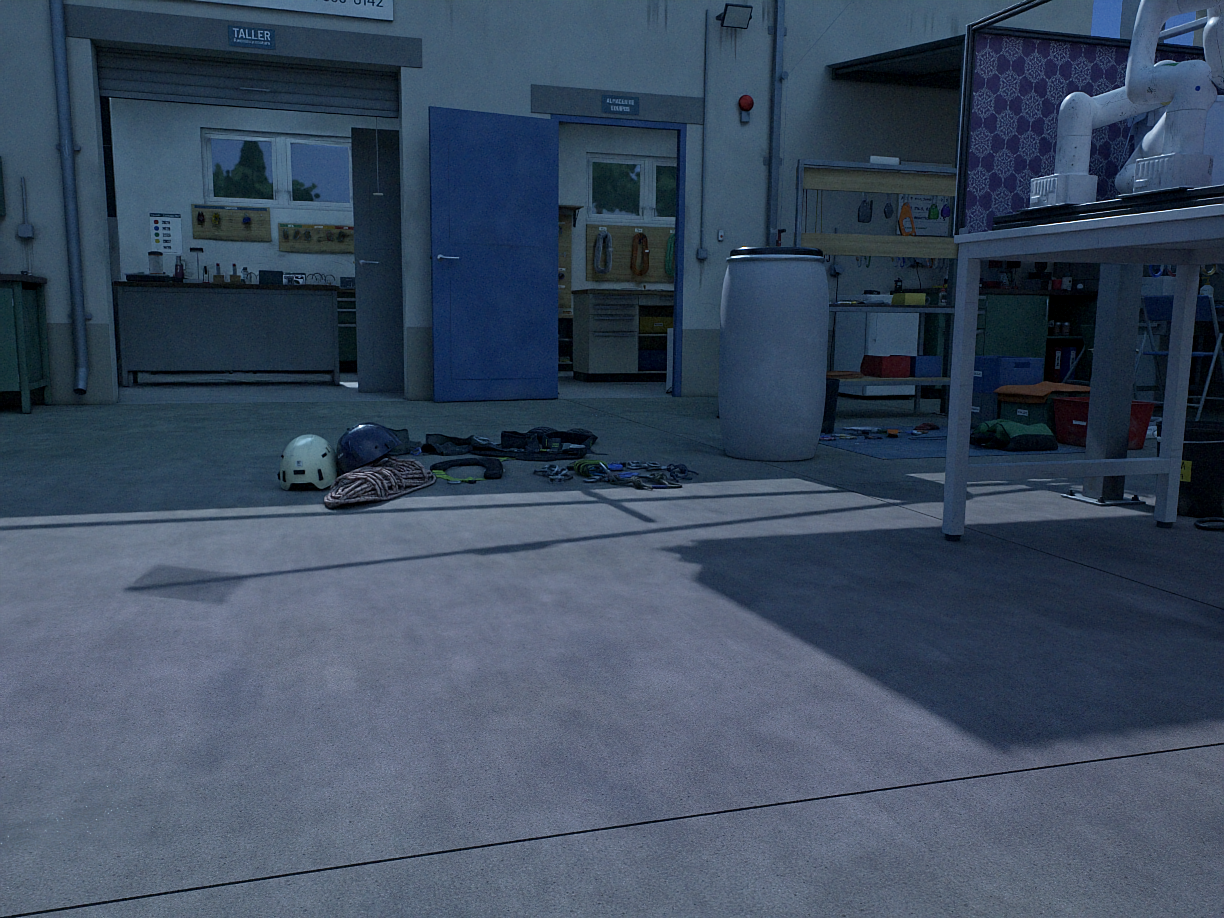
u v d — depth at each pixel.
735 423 4.757
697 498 3.741
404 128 7.509
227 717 1.679
